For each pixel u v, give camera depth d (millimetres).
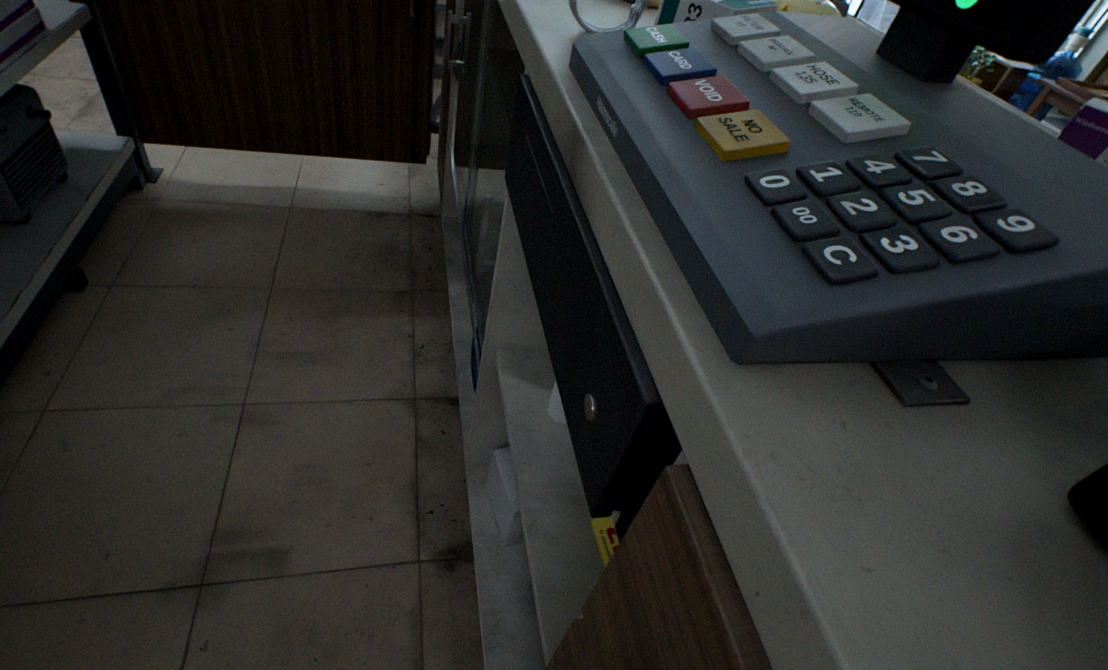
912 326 256
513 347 925
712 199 304
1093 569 211
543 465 776
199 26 1548
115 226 1621
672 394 272
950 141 333
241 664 929
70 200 1427
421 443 1294
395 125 1843
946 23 383
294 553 1069
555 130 474
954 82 415
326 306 1549
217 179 1875
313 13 1577
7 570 962
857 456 230
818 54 431
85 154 1575
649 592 279
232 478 1151
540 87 524
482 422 1055
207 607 979
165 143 1747
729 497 226
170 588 992
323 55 1657
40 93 2049
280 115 1753
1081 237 267
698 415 249
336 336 1478
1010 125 362
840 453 229
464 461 1281
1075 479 244
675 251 309
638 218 334
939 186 295
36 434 1141
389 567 1084
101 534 1030
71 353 1292
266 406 1287
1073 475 246
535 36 549
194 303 1468
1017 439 256
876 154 318
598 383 357
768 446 225
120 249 1559
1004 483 234
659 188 328
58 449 1128
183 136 1742
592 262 371
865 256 258
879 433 242
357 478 1203
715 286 270
